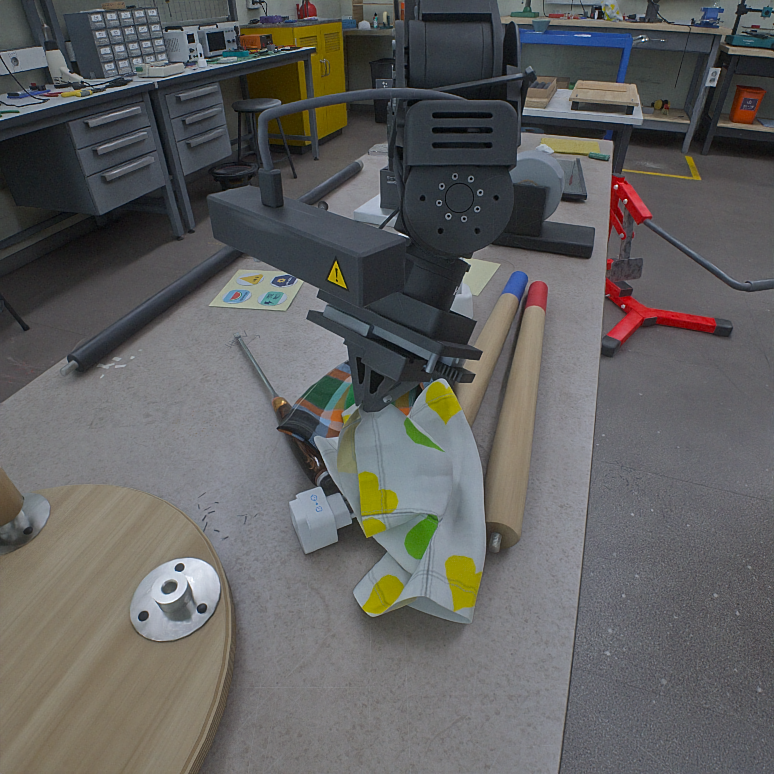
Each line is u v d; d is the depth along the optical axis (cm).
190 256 249.9
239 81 369.2
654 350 181.8
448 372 34.5
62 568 34.6
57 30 227.7
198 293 70.3
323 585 36.0
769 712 89.3
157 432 48.6
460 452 40.3
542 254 78.8
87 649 30.2
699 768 83.0
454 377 34.2
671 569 113.7
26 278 235.7
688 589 109.7
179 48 274.0
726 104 416.2
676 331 191.5
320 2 443.8
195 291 70.8
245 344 58.7
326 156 391.6
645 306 206.4
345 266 21.4
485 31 28.8
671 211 293.3
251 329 62.8
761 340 186.4
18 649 30.1
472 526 35.5
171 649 30.3
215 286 71.8
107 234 275.9
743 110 377.4
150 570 34.6
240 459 45.7
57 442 47.6
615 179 195.3
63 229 264.2
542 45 440.1
